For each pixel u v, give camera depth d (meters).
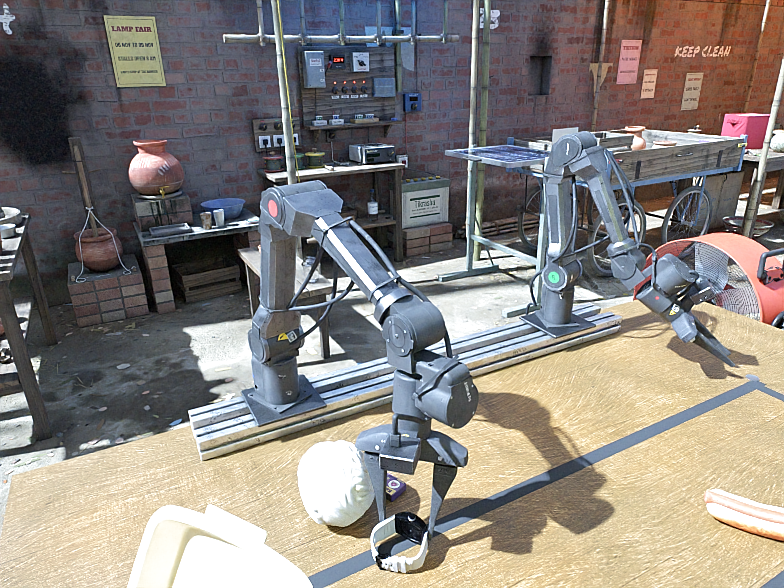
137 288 3.537
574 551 0.740
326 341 2.979
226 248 4.254
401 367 0.673
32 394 2.301
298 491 0.857
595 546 0.747
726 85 6.530
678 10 5.764
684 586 0.687
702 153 3.979
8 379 2.261
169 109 3.758
